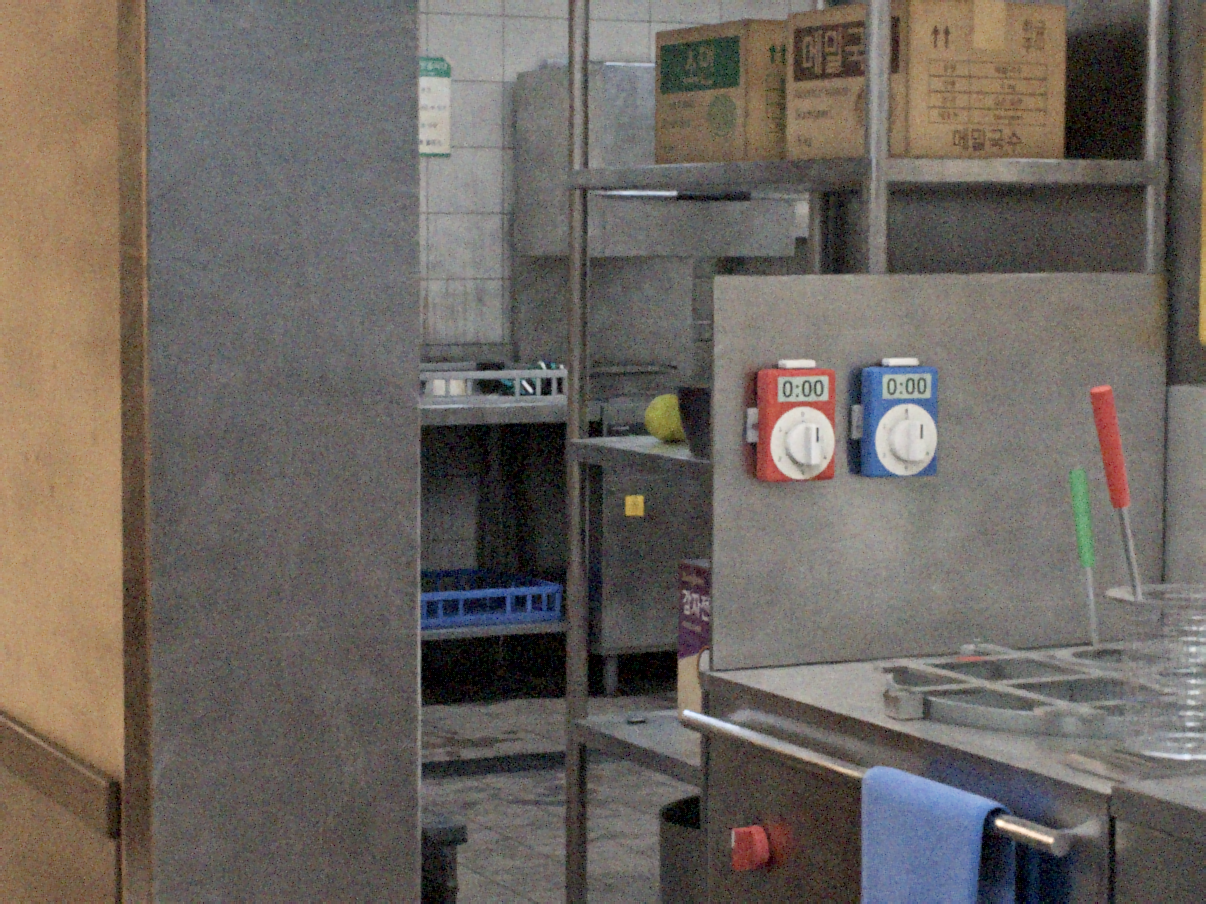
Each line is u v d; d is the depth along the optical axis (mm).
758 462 3321
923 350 3419
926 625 3448
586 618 4282
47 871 1383
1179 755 2691
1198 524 3529
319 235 1240
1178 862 2523
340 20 1238
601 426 8206
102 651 1294
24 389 1407
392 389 1260
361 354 1253
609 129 8149
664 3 8974
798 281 3338
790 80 3825
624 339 8912
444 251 8710
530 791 6912
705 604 4171
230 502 1231
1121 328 3541
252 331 1230
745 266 9050
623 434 8213
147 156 1205
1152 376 3566
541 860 6156
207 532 1228
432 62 8648
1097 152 3797
